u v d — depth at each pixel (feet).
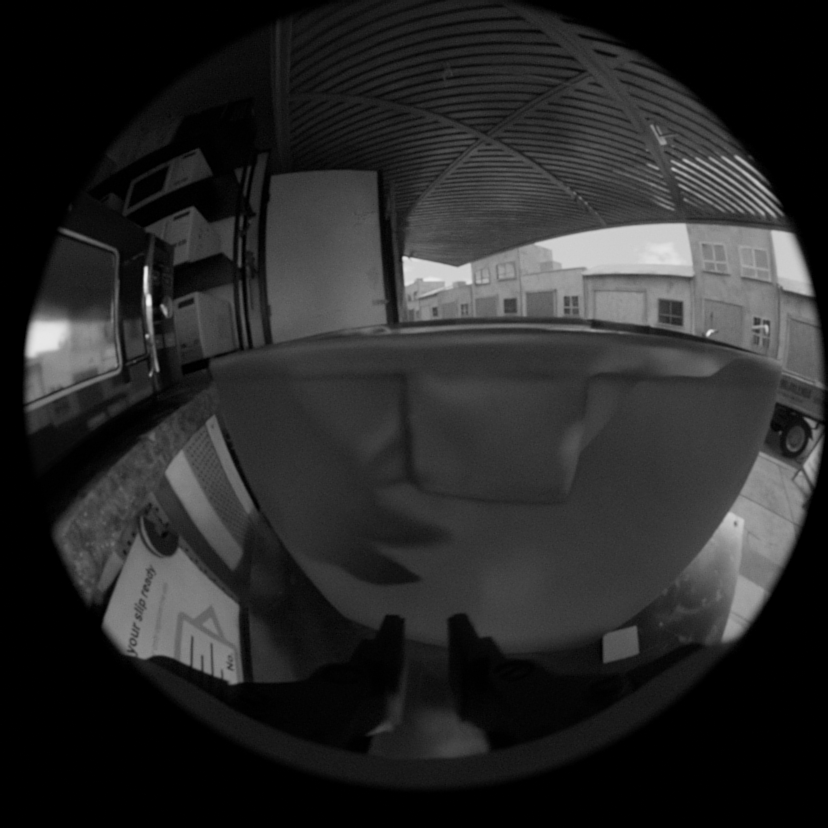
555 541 0.186
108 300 0.253
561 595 0.215
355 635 0.491
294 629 0.462
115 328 0.314
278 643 0.378
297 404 0.220
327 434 0.220
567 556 0.188
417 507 0.217
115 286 0.264
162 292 0.649
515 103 1.472
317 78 0.878
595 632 0.258
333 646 0.431
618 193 2.821
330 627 0.508
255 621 0.435
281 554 0.813
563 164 2.700
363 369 0.181
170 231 1.379
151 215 1.111
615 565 0.175
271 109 2.250
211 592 0.407
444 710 0.209
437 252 10.169
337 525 0.275
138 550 0.181
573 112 1.222
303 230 3.503
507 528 0.195
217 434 1.029
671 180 1.337
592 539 0.173
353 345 0.176
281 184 2.923
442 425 0.169
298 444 0.240
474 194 4.832
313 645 0.416
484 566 0.224
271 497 0.321
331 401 0.205
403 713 0.199
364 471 0.221
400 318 4.618
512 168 3.381
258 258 3.330
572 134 1.748
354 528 0.264
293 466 0.259
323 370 0.193
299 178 3.043
